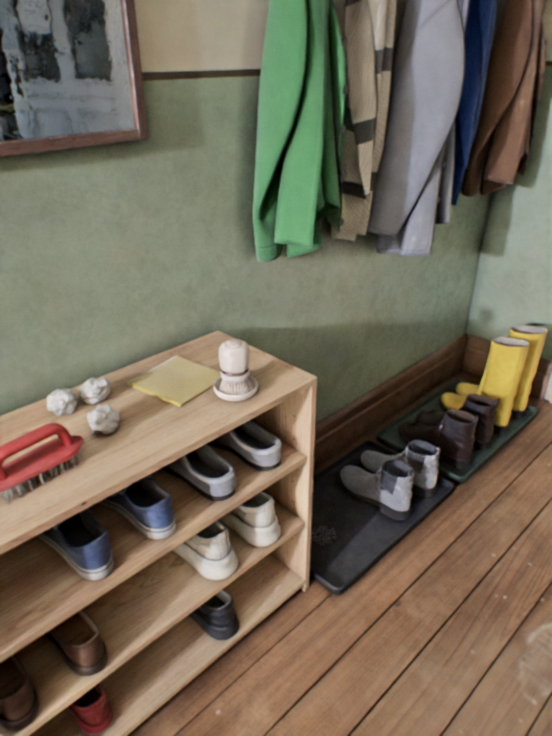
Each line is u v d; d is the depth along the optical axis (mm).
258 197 1302
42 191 1027
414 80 1488
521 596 1535
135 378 1215
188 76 1152
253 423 1331
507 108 1858
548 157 2064
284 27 1139
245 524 1353
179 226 1264
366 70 1354
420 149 1553
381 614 1487
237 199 1354
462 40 1456
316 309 1720
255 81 1272
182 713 1265
